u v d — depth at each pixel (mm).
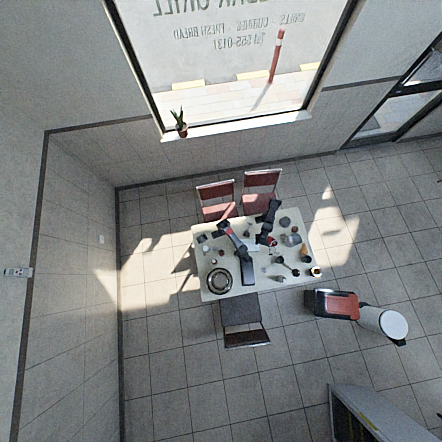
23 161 1481
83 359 1699
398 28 1467
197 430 2057
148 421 2086
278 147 2632
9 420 1103
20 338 1236
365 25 1406
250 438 2030
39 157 1632
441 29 1533
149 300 2453
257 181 2137
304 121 2242
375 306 2393
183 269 2562
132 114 1747
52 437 1319
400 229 2682
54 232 1642
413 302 2400
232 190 2145
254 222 1966
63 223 1757
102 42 1224
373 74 1812
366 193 2853
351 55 1599
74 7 1059
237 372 2208
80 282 1830
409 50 1651
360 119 2391
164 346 2297
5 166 1341
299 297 2437
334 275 2511
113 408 1959
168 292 2478
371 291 2446
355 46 1536
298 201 2830
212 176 2977
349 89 1925
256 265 1837
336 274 2514
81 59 1288
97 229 2240
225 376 2198
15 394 1154
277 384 2168
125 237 2706
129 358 2265
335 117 2274
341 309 1937
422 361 2213
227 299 2012
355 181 2914
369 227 2697
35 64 1268
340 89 1905
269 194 2364
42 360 1348
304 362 2227
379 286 2462
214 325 2356
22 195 1423
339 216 2752
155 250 2644
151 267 2576
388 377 2172
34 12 1049
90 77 1400
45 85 1396
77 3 1047
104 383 1898
